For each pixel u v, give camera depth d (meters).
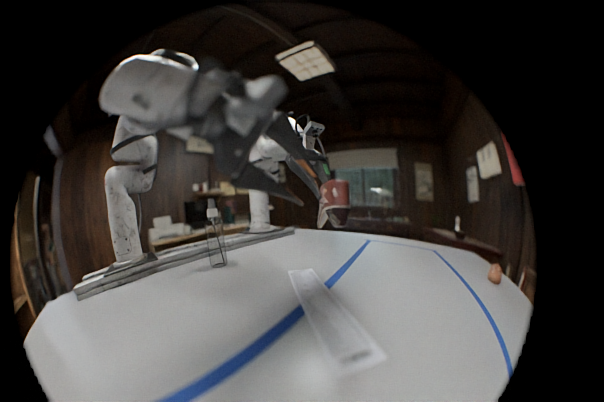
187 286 0.298
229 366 0.125
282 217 3.586
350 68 0.752
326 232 0.955
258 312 0.211
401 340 0.125
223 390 0.099
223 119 0.104
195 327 0.178
